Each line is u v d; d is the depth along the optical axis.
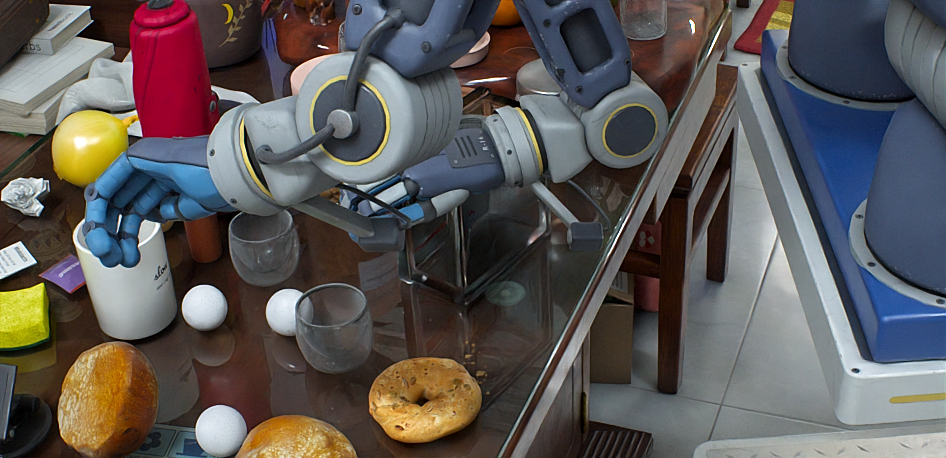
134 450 1.007
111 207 0.785
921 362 0.815
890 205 0.824
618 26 0.959
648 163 1.397
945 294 0.804
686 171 1.677
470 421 1.036
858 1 0.994
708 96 1.729
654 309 2.038
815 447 1.529
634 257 1.793
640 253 1.800
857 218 0.885
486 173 0.987
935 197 0.785
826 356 0.866
